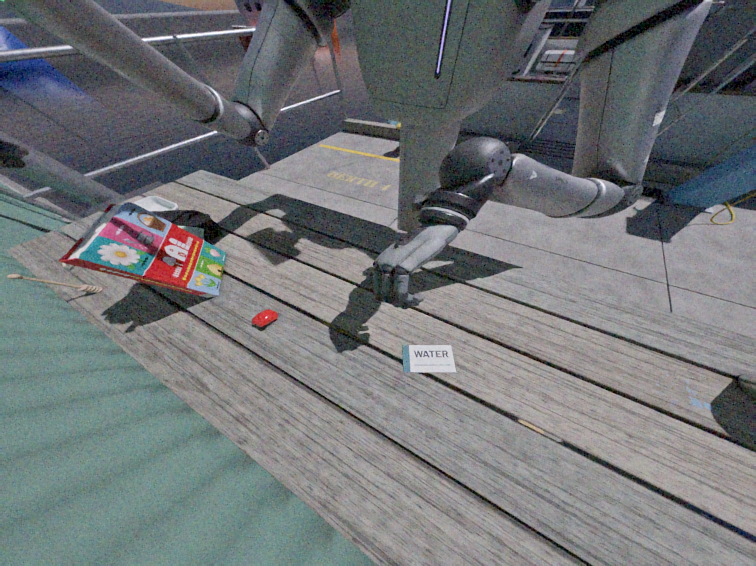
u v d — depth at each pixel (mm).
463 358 326
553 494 234
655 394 290
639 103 228
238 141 419
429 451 260
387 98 364
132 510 182
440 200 191
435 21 250
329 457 259
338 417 284
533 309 375
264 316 352
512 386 301
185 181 693
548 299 386
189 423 295
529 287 403
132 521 177
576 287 400
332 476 248
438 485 241
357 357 331
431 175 531
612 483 238
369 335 353
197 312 389
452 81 296
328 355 334
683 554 207
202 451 259
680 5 179
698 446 256
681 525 218
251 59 338
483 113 2582
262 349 343
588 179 282
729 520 220
